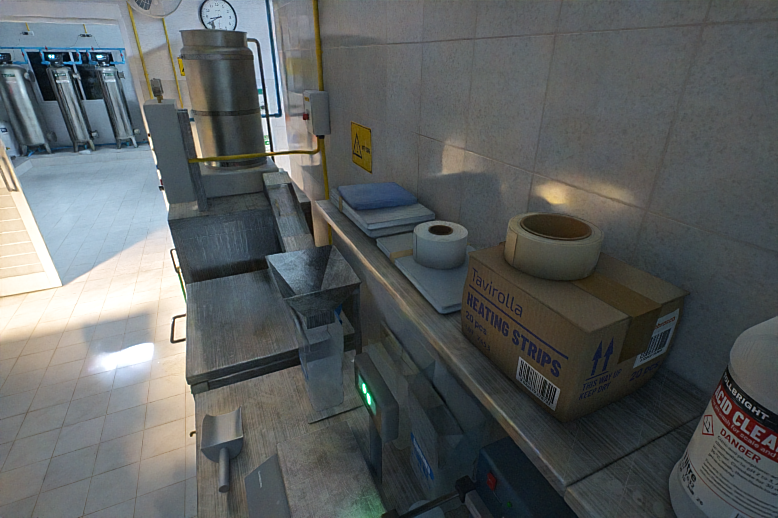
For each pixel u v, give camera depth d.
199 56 1.855
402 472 1.046
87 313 3.186
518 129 0.695
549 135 0.635
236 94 1.966
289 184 2.167
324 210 1.053
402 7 0.977
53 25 7.451
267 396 1.278
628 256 0.549
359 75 1.307
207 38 1.840
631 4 0.483
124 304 3.304
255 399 1.267
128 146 8.373
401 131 1.105
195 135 3.539
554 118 0.620
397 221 0.890
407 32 0.977
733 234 0.431
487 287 0.502
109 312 3.199
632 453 0.408
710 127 0.432
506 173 0.744
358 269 1.718
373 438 0.920
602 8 0.517
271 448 1.108
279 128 3.806
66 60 7.762
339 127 1.597
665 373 0.512
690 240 0.472
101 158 7.778
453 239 0.708
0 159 3.021
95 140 8.423
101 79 7.534
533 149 0.672
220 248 1.961
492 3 0.696
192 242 1.894
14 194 3.141
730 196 0.427
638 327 0.411
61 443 2.115
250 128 2.073
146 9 2.926
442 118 0.906
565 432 0.431
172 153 1.709
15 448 2.086
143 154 8.040
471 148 0.828
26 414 2.286
